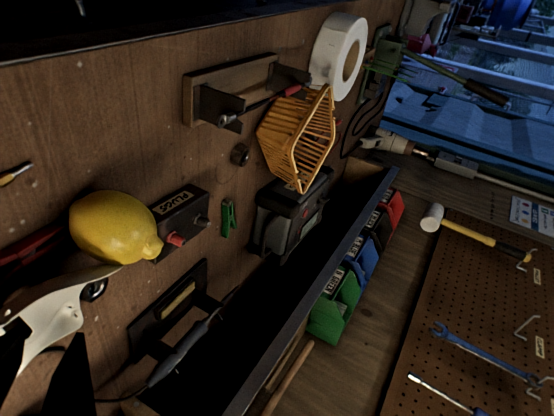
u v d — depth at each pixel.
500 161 1.654
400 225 1.239
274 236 0.733
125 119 0.357
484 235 1.223
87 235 0.310
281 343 0.650
